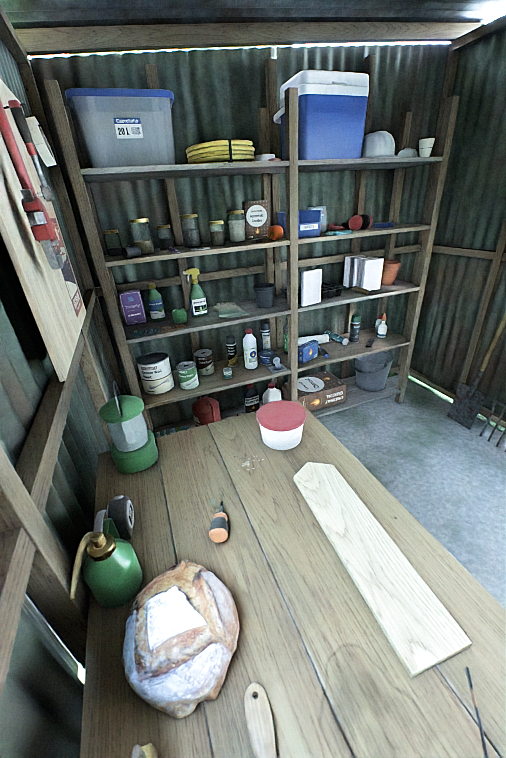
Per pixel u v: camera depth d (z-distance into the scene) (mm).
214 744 369
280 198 1900
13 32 1086
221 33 1443
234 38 1467
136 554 588
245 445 836
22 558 383
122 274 1788
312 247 2106
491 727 364
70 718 506
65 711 496
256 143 1734
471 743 354
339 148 1551
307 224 1677
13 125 758
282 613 487
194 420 2092
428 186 2194
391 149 1678
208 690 392
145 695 378
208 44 1448
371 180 2058
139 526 641
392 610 469
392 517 620
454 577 514
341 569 539
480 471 1825
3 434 528
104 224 1653
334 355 2115
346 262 2116
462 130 1957
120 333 1511
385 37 1681
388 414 2363
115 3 1192
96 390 1203
